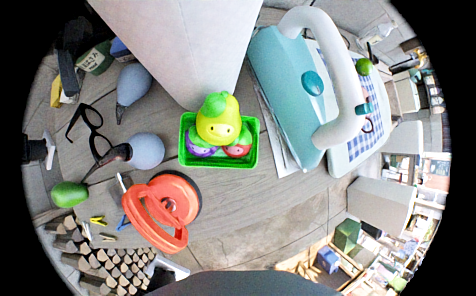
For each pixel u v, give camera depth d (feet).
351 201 4.045
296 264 4.084
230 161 0.597
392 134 2.555
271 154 0.738
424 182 5.229
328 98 0.681
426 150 1.804
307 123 0.510
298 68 0.447
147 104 0.603
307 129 0.525
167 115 0.629
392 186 2.474
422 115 1.764
